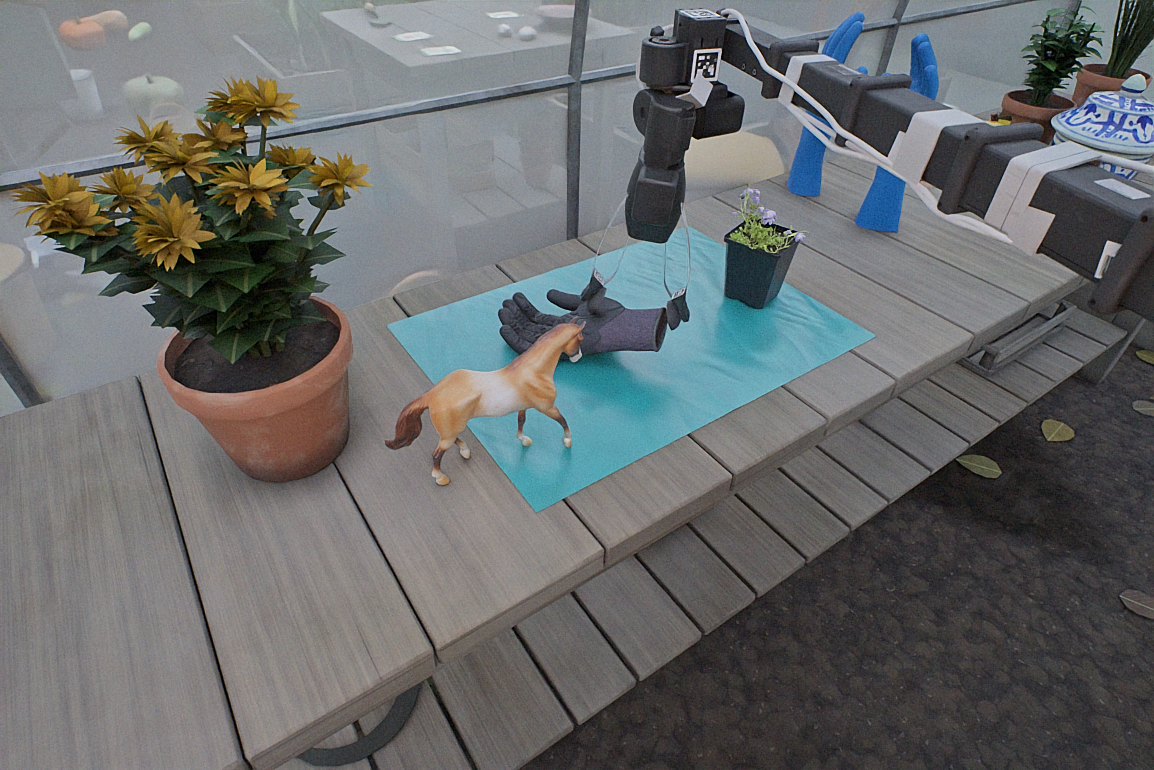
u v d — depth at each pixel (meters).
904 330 0.965
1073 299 2.283
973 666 1.321
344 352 0.667
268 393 0.607
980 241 1.183
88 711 0.531
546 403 0.697
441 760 0.985
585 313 0.889
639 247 1.138
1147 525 1.603
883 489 1.414
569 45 1.114
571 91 1.153
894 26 1.559
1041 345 1.829
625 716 1.233
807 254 1.133
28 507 0.686
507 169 1.177
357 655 0.571
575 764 1.168
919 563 1.506
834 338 0.944
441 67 0.998
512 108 1.119
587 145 1.254
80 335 0.929
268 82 0.536
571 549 0.660
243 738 0.518
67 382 0.957
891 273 1.090
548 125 1.182
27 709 0.531
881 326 0.971
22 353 0.906
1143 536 1.578
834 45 1.166
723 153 1.459
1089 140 1.261
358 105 0.959
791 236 0.981
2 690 0.542
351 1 0.862
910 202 1.303
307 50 0.869
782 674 1.301
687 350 0.915
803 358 0.907
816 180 1.298
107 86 0.775
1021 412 1.910
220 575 0.629
